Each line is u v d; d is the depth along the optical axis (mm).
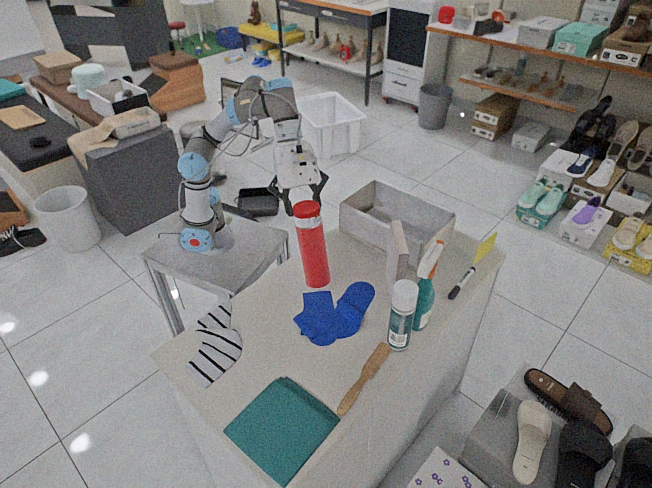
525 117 3524
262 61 4702
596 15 2618
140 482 1502
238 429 853
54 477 1518
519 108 3532
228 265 1385
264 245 1458
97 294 2185
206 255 1423
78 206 2285
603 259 2339
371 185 1381
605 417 1305
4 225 2541
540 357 1871
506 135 3457
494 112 3247
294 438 842
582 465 1137
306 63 4842
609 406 1696
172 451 1582
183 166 1084
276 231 1515
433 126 3519
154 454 1575
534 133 3249
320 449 838
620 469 1202
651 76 2313
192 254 1428
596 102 3126
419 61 3527
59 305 2131
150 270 1464
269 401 899
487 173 3023
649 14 2415
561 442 1161
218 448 995
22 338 1980
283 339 1038
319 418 870
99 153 2243
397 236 1037
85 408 1715
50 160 2428
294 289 1163
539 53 2638
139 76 4586
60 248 2461
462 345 1408
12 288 2224
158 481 1504
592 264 2310
